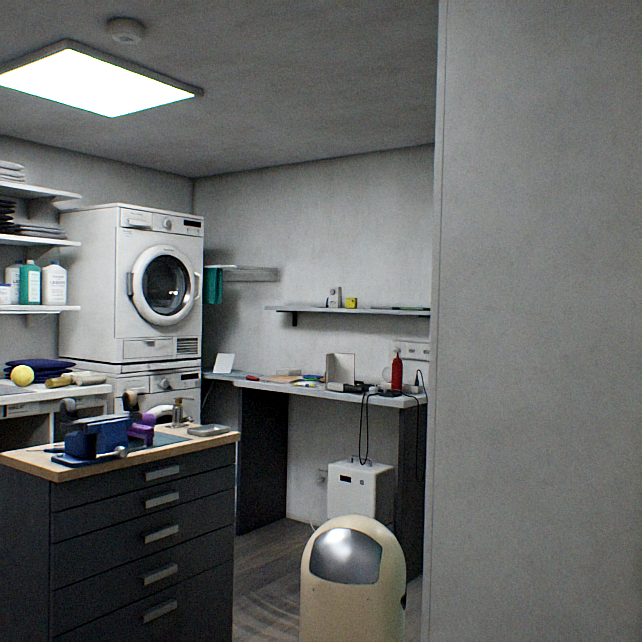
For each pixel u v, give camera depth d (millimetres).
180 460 2056
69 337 3556
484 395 1165
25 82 2451
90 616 1807
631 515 1020
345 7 1818
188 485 2088
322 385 3421
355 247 3624
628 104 1015
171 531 2003
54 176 3597
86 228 3446
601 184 1041
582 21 1056
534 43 1103
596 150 1045
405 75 2346
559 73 1079
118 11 1877
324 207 3752
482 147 1162
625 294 1021
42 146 3534
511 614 1140
